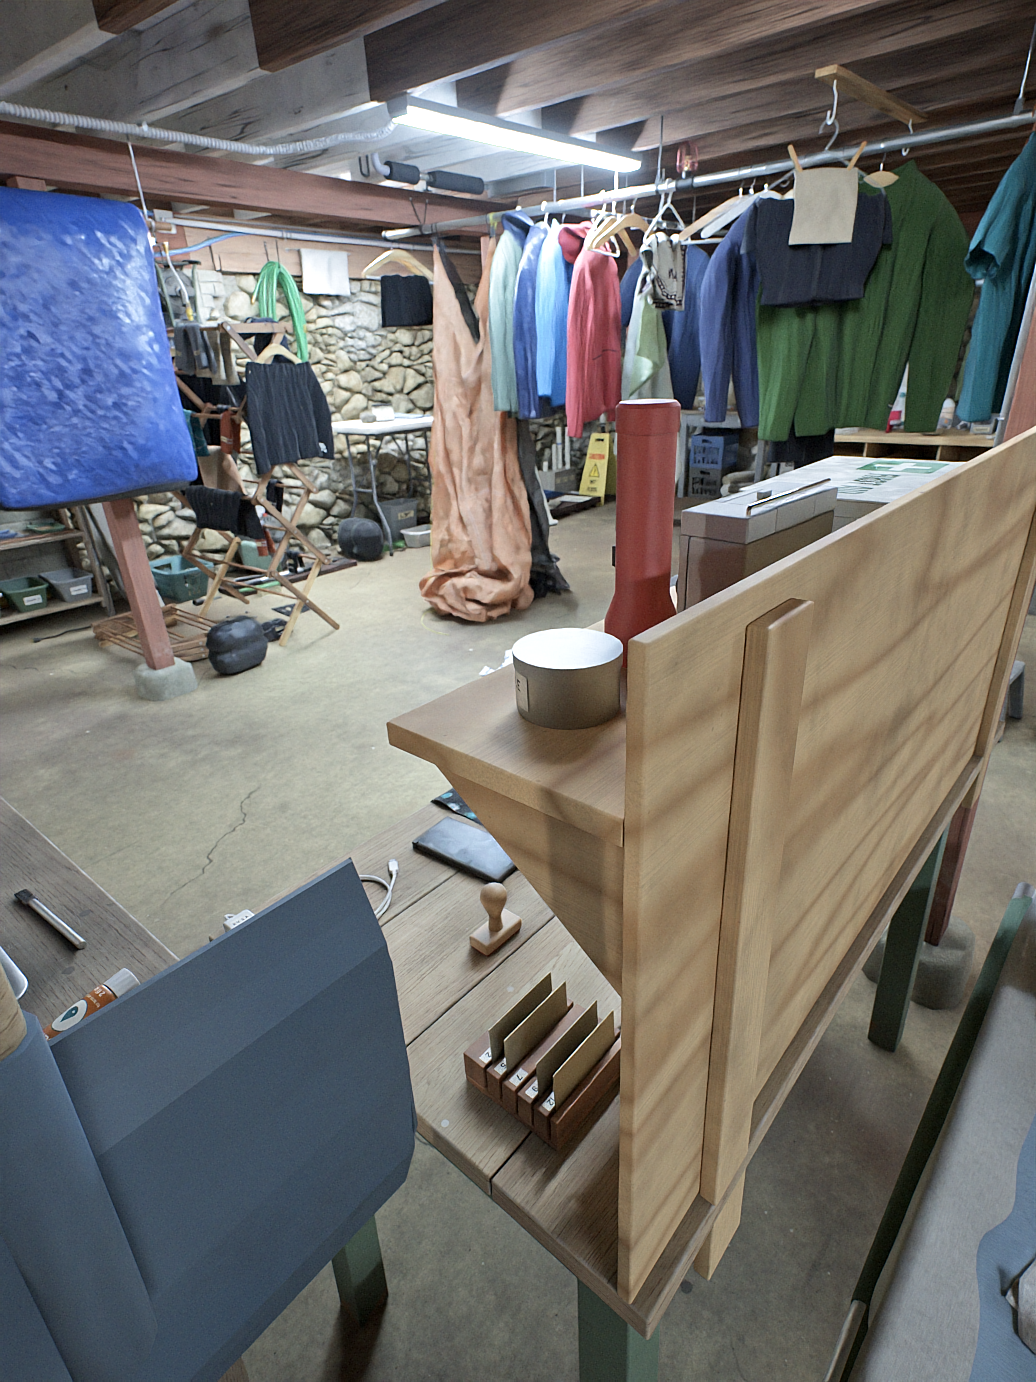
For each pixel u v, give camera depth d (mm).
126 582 3254
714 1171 599
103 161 2777
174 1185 449
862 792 723
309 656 3815
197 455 3823
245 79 2200
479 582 4033
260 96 2717
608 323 3422
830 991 805
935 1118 1038
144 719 3217
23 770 2856
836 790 649
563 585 4652
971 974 1806
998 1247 833
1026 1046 1054
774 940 616
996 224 2170
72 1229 360
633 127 3112
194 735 3065
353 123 3004
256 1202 500
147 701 3383
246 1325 538
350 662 3723
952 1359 749
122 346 2625
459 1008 799
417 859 1033
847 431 4272
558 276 3275
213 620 4002
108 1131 414
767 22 2015
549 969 844
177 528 4980
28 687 3573
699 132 2959
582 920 443
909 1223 856
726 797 458
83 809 2594
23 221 2405
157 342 2733
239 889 2176
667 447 508
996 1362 749
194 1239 468
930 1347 755
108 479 2708
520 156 3476
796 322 2663
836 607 527
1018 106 2273
